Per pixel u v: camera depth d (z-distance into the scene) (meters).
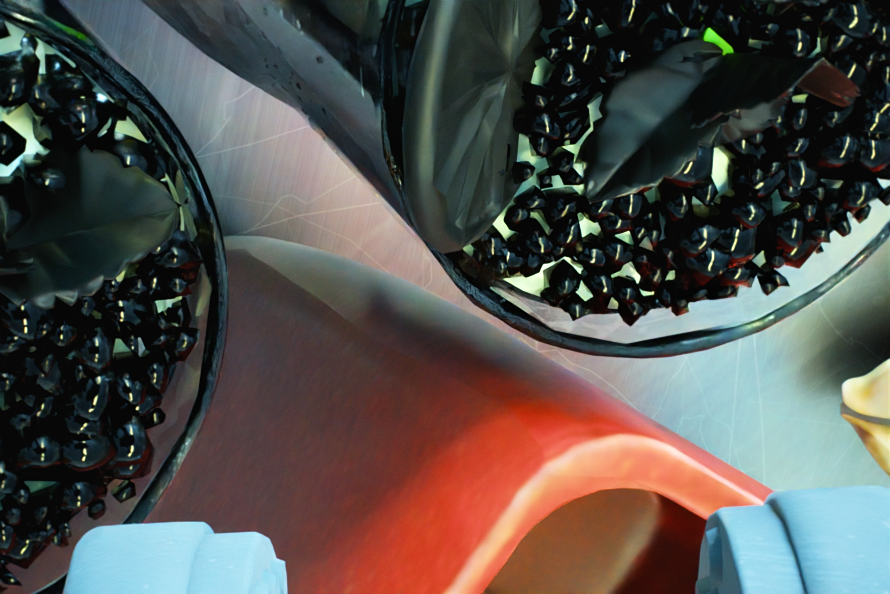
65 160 0.197
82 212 0.195
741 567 0.113
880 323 0.449
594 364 0.426
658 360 0.432
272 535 0.265
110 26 0.361
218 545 0.120
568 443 0.224
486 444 0.233
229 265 0.341
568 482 0.224
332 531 0.252
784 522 0.118
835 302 0.443
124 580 0.114
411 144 0.199
